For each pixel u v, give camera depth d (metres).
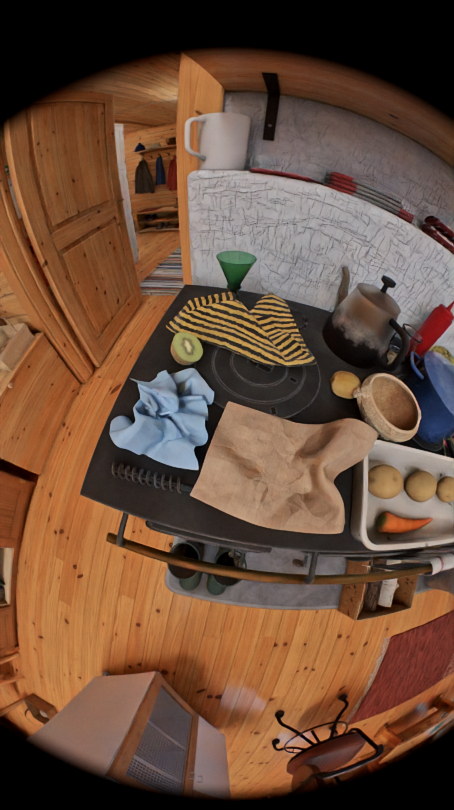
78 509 0.991
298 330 0.426
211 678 0.618
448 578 0.635
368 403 0.282
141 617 0.773
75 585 0.793
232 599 0.861
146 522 0.364
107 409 1.270
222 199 0.279
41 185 0.283
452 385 0.258
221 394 0.346
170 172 1.874
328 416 0.341
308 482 0.274
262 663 0.680
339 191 0.216
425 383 0.288
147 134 1.081
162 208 2.522
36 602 0.669
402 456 0.283
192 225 0.340
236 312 0.363
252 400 0.345
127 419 0.297
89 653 0.589
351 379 0.324
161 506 0.268
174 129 1.068
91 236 0.817
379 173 0.174
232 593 0.875
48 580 0.766
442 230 0.184
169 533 0.340
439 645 0.511
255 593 0.879
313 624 0.793
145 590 0.848
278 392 0.354
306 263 0.382
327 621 0.796
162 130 1.052
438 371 0.273
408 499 0.280
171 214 2.713
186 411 0.326
